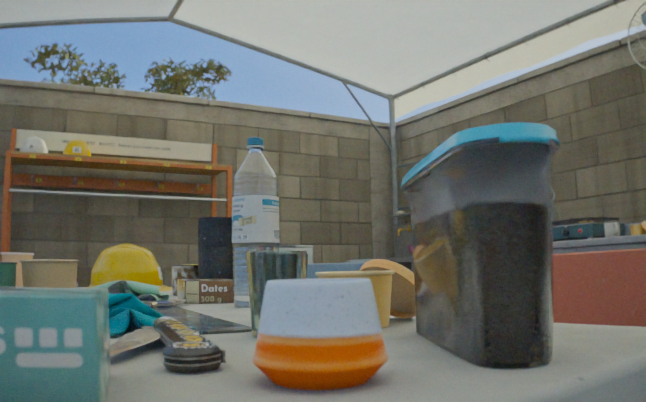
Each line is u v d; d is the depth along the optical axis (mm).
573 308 1011
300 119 4787
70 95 3821
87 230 3779
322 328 310
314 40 4288
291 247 4139
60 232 3683
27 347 236
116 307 595
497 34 3729
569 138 3472
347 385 315
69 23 3737
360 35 4059
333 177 4881
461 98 4420
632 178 3028
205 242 1308
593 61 3294
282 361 309
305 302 315
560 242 2637
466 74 4321
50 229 3643
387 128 5256
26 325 238
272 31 4237
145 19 4037
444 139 4628
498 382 310
